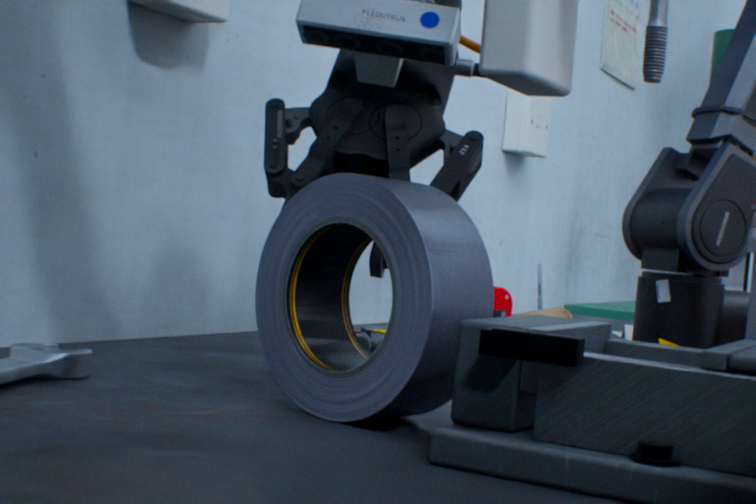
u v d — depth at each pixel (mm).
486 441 460
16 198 750
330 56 1096
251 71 979
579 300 1893
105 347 771
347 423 557
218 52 934
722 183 773
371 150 644
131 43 837
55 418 499
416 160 657
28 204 760
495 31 472
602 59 1870
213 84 933
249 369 726
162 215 890
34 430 468
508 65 469
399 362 528
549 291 1749
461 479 450
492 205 1505
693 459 433
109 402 554
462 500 414
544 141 1559
